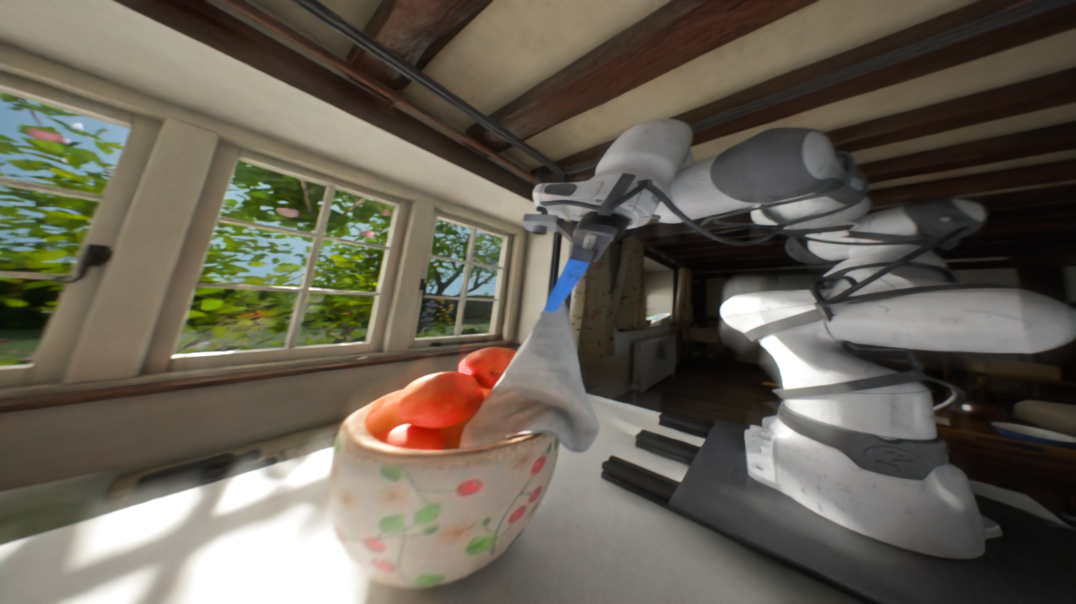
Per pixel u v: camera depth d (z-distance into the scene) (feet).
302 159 2.726
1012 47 1.775
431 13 1.677
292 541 0.781
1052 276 7.220
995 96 2.255
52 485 1.425
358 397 2.987
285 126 2.370
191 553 0.734
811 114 2.638
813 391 0.957
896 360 7.984
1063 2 1.126
